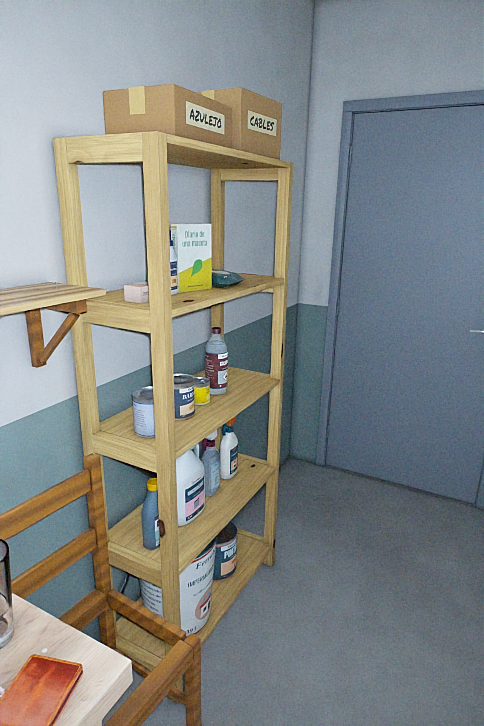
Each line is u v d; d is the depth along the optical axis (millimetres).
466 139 2273
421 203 2438
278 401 1970
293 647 1825
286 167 1670
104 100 1222
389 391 2786
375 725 1555
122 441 1399
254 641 1847
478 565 2270
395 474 2909
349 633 1890
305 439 3141
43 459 1358
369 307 2708
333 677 1711
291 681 1693
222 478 1969
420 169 2399
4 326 1180
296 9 2256
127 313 1239
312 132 2595
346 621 1945
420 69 2282
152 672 1252
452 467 2732
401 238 2529
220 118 1334
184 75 1622
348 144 2514
